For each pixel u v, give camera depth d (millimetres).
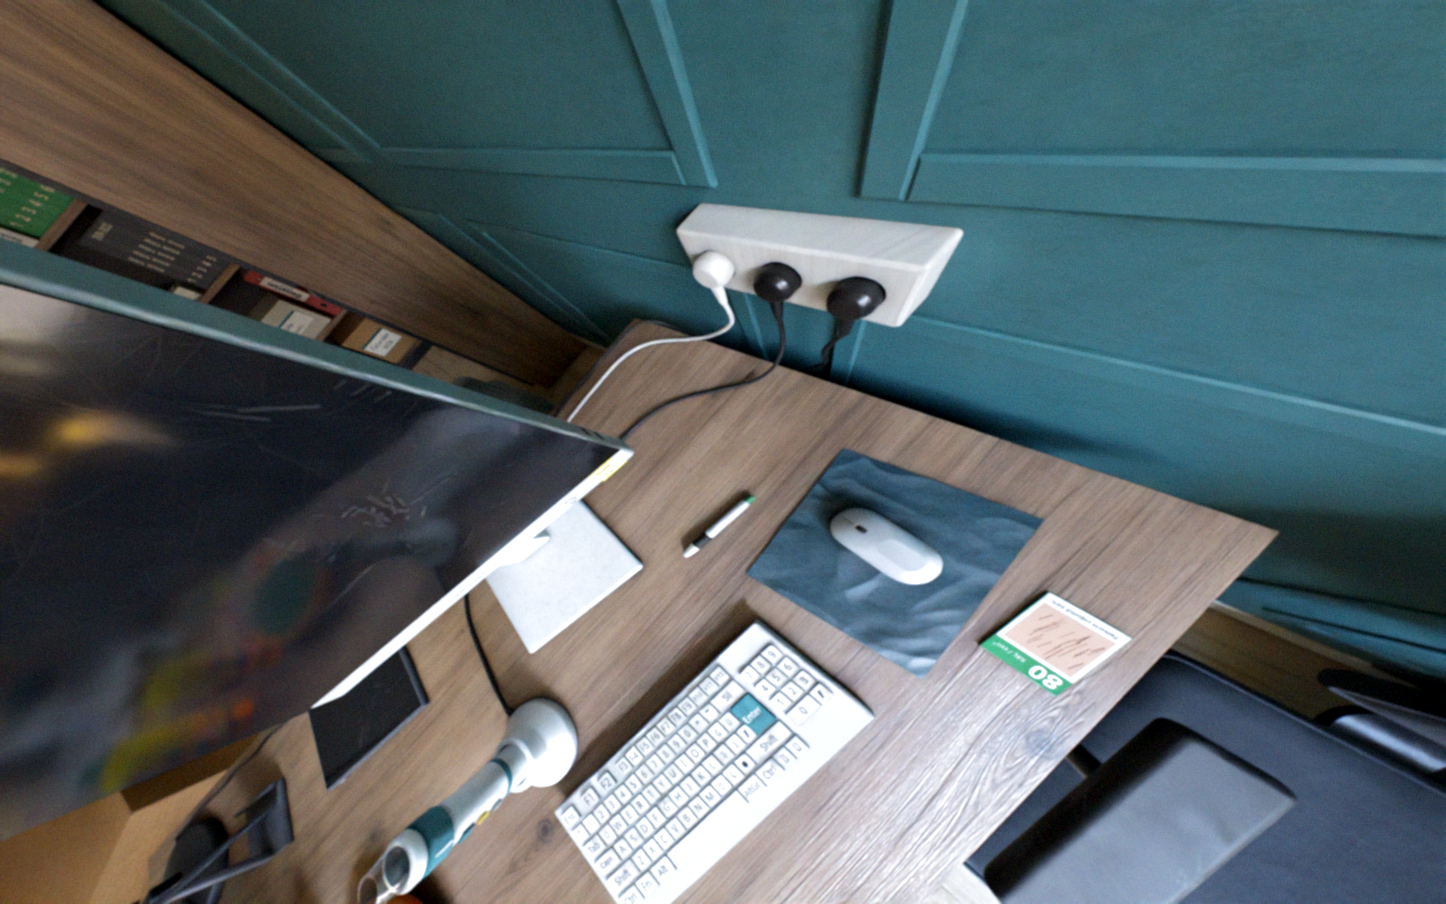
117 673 174
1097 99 129
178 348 97
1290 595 455
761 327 478
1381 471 220
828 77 164
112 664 168
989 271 221
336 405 135
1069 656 271
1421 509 233
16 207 1060
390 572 250
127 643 164
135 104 573
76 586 131
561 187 381
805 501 379
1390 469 216
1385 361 164
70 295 82
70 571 125
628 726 376
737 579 382
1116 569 278
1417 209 114
